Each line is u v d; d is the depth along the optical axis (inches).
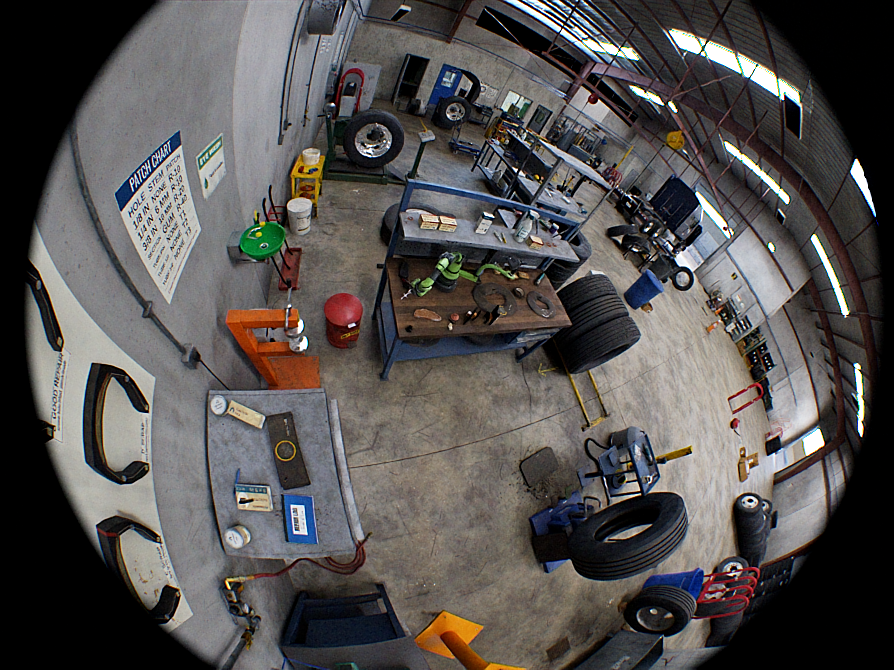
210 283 36.43
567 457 93.46
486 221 64.63
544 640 38.22
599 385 124.87
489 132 318.93
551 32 343.16
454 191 60.23
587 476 88.59
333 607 31.68
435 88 308.32
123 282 11.69
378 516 59.77
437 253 79.74
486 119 375.13
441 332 65.44
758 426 258.86
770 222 288.93
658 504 48.85
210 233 34.37
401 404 83.85
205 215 31.08
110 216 7.73
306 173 98.31
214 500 21.86
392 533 57.85
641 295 181.87
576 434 101.76
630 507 58.65
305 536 25.83
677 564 65.67
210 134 24.50
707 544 76.42
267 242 51.20
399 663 15.37
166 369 20.32
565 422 103.52
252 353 49.59
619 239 295.77
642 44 191.23
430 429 82.45
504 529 68.56
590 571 39.48
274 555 21.49
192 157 21.61
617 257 248.88
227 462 26.90
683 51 130.39
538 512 75.57
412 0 251.91
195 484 19.70
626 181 639.15
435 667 26.13
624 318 95.57
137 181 10.75
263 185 63.98
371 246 119.74
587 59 405.04
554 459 89.72
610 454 82.50
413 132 238.92
